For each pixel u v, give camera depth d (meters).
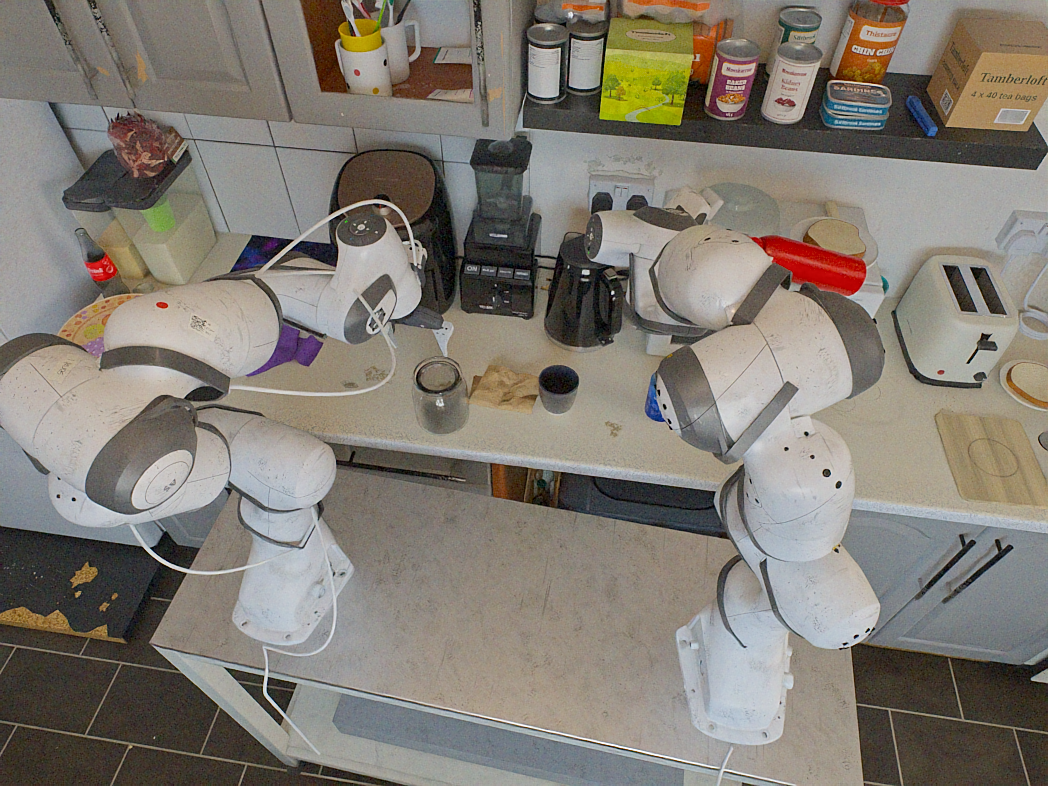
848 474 0.668
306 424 1.500
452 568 1.255
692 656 1.148
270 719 1.609
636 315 1.035
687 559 1.268
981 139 1.198
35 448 0.644
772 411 0.657
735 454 0.677
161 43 1.185
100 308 1.655
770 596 0.887
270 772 1.890
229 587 1.230
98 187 1.624
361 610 1.205
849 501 0.698
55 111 1.693
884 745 1.939
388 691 1.120
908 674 2.061
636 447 1.465
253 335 0.760
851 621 0.816
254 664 1.146
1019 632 1.783
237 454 0.952
